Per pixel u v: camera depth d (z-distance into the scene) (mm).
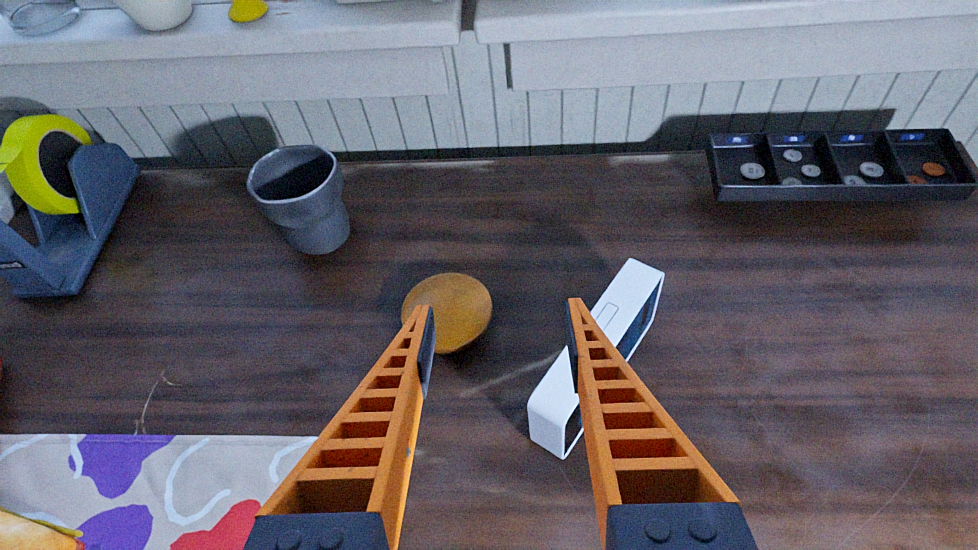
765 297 560
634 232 623
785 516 443
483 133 756
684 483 119
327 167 622
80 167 653
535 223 643
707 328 545
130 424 538
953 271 559
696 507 108
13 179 613
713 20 551
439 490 477
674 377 518
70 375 577
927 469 455
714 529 103
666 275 585
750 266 583
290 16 599
